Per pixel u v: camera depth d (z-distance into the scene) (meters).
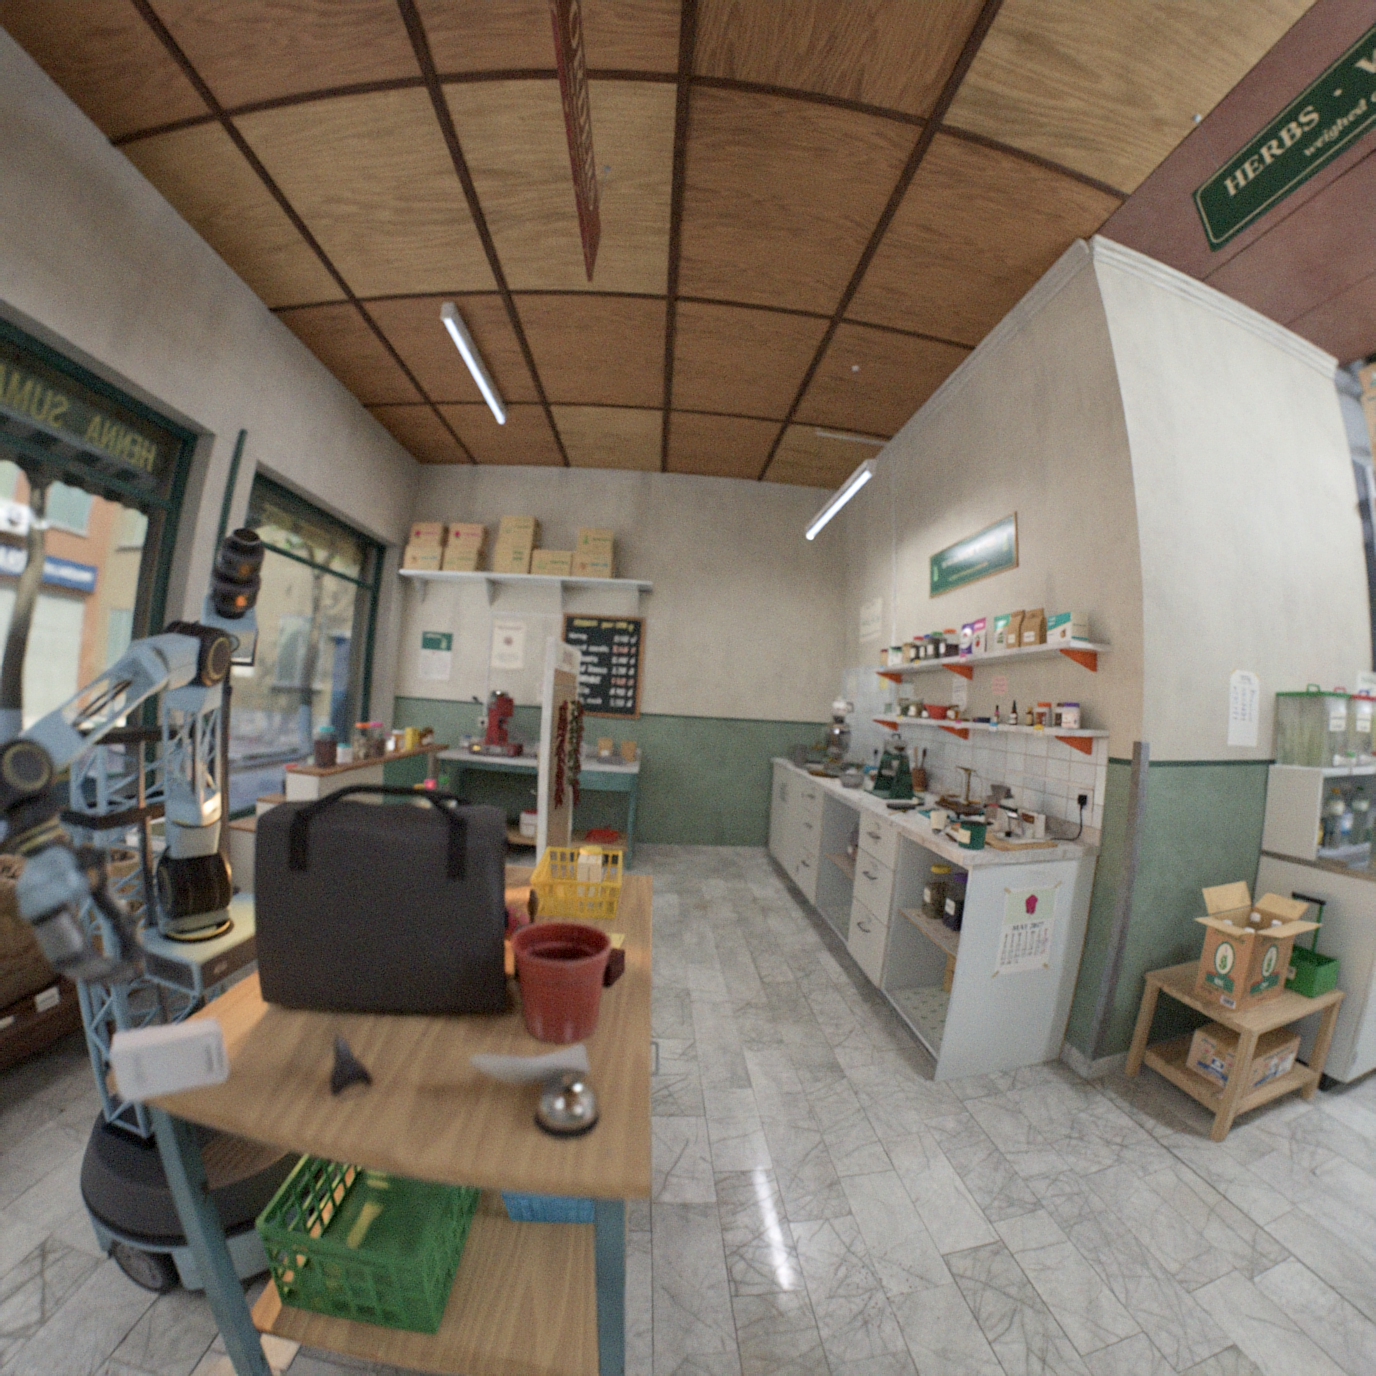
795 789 4.004
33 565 2.995
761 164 1.614
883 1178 1.202
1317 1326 0.491
